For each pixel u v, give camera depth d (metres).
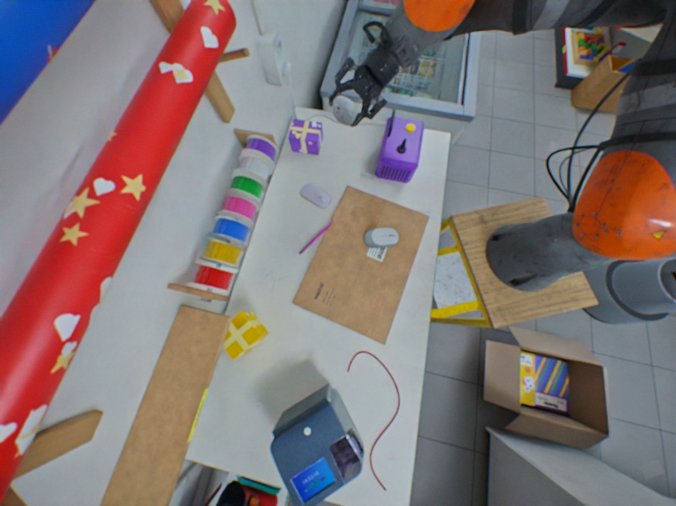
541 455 1.128
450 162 1.875
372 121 0.890
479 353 1.481
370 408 0.626
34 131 0.241
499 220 0.874
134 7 0.307
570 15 0.430
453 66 1.166
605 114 1.991
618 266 1.424
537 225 0.686
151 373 0.475
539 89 2.075
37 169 0.249
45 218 0.264
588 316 1.536
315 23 0.964
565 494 0.864
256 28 0.576
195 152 0.465
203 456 0.600
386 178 0.791
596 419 1.214
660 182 0.410
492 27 0.509
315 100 1.195
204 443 0.608
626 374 1.439
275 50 0.605
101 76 0.287
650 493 0.998
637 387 1.419
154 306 0.446
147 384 0.471
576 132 1.943
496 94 2.064
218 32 0.352
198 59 0.330
